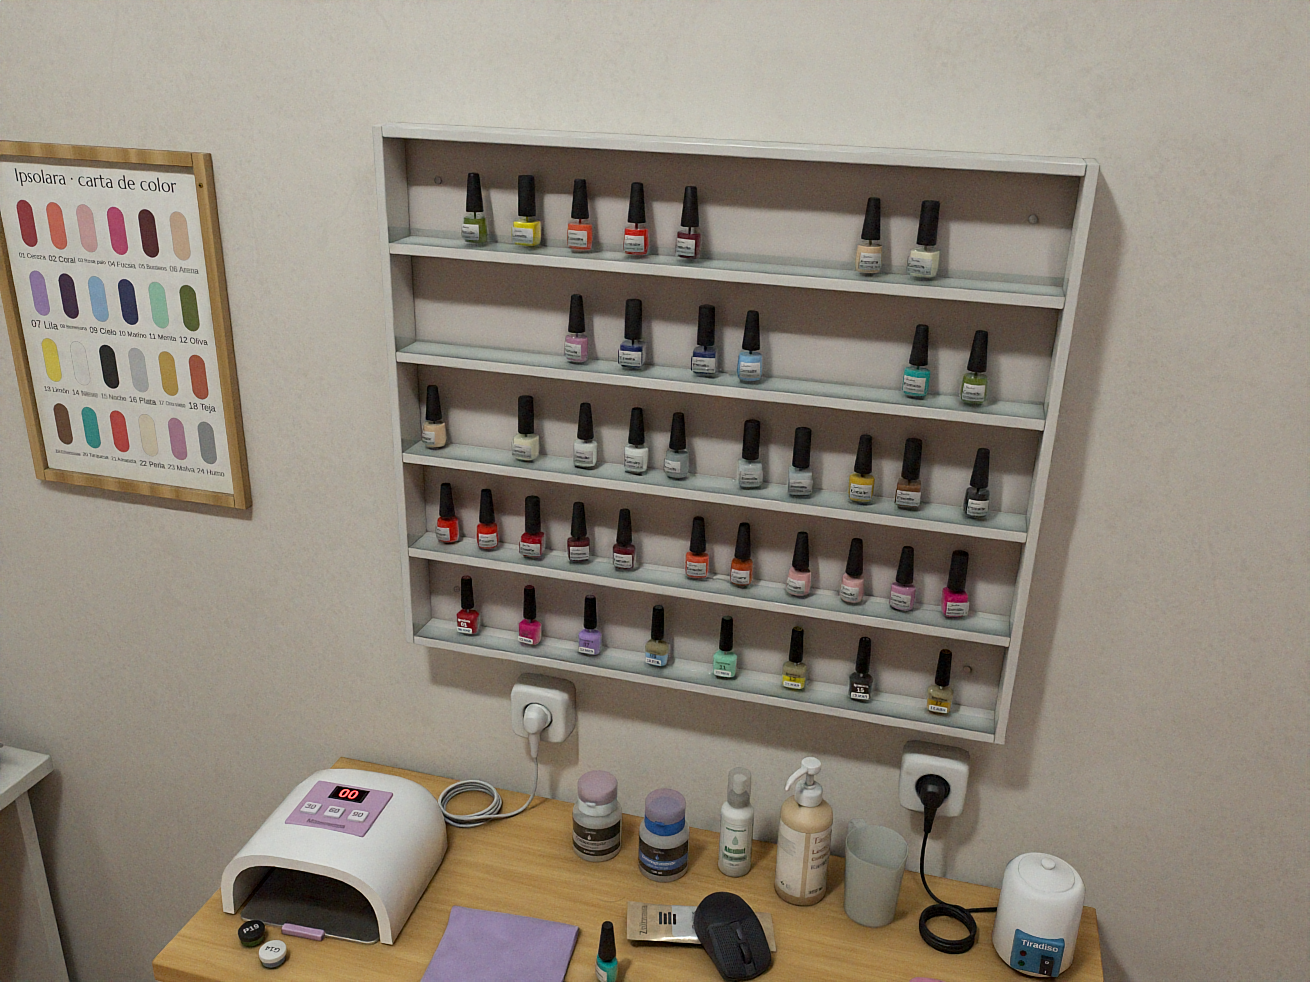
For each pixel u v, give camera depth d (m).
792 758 1.420
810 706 1.319
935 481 1.237
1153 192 1.084
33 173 1.403
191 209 1.362
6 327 1.509
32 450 1.551
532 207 1.222
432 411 1.339
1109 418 1.170
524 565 1.356
